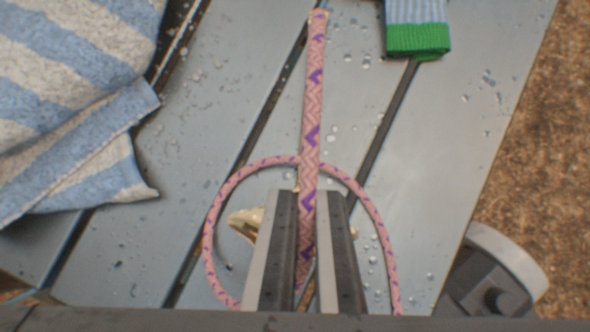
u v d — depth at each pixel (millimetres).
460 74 243
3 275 716
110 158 229
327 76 246
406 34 234
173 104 246
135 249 231
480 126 237
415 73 244
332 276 73
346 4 253
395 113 242
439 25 234
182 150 241
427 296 221
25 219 237
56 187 226
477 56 244
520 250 703
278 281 71
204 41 252
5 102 189
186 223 233
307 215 105
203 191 236
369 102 242
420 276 223
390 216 229
